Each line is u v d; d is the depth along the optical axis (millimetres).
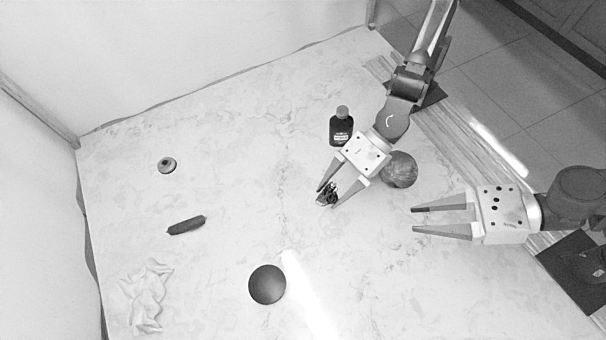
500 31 2304
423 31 585
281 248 757
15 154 688
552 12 2096
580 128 1872
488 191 510
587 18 1935
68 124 904
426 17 581
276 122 940
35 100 800
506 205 489
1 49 695
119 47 810
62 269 655
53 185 776
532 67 2121
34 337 521
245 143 909
